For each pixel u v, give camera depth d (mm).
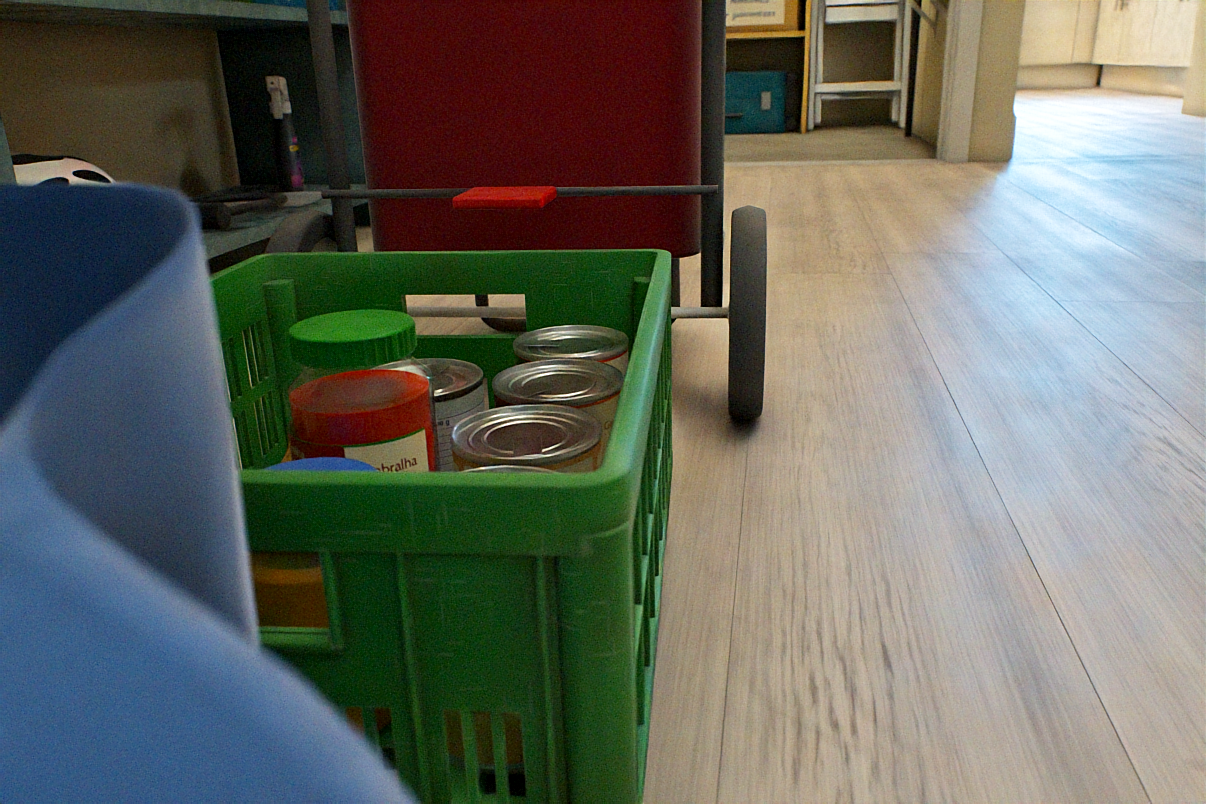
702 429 819
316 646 341
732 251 748
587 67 797
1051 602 552
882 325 1108
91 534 110
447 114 825
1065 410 836
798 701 474
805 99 3602
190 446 179
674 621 543
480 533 319
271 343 708
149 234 189
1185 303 1157
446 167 839
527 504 314
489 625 339
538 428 503
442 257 691
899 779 422
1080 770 425
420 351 717
